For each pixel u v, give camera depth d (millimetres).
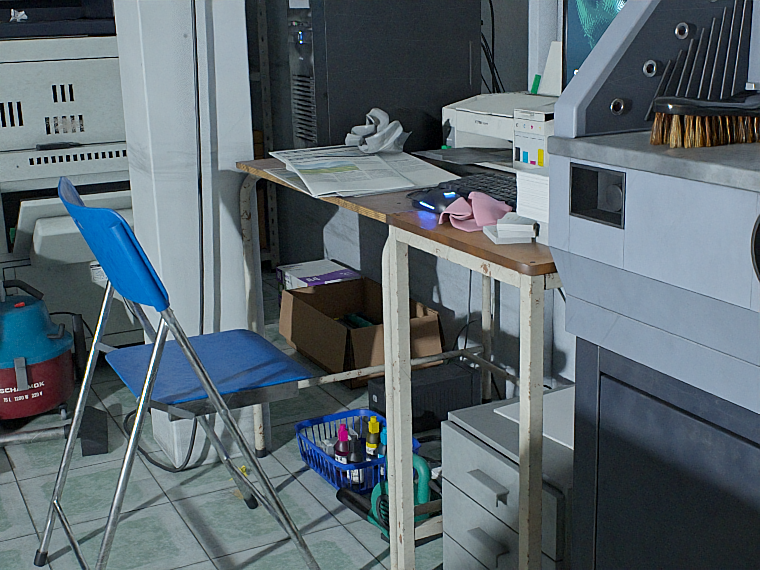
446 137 2392
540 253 1497
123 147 3132
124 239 1682
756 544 997
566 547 1624
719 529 1040
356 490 2457
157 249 2454
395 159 2234
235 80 2438
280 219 4541
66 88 3053
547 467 1671
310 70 2335
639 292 1073
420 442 2714
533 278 1440
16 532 2313
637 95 1150
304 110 2435
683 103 1015
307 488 2481
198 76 2397
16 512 2406
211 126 2436
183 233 2463
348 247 3935
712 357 1014
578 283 1176
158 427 2713
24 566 2170
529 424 1494
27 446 2771
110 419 2937
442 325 3359
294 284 3778
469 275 3161
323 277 3747
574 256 1150
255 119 4643
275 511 2078
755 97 1077
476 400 2830
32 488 2525
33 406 2831
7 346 2794
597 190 1152
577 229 1137
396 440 1902
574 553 1276
